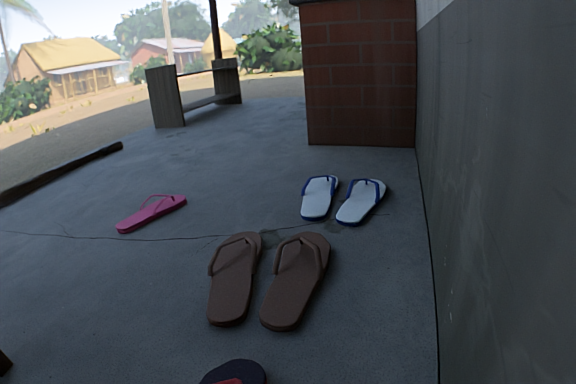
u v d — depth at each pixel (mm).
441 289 429
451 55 414
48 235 743
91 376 351
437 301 447
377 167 1017
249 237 619
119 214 840
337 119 1226
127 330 441
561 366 96
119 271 589
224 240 682
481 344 214
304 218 737
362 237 651
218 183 997
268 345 415
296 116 1920
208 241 682
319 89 1196
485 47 246
